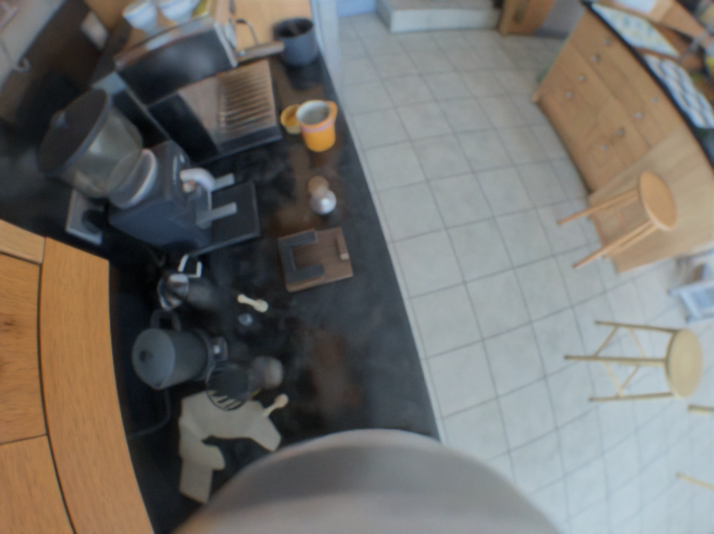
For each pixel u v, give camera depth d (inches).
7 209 10.11
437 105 69.89
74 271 6.03
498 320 56.07
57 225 14.31
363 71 74.24
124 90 14.77
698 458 41.70
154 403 20.78
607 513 42.57
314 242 22.66
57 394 4.54
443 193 63.28
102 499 4.55
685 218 34.49
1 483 2.36
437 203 62.73
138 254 23.85
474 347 55.09
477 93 70.92
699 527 34.79
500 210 61.80
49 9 11.03
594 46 40.49
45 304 4.84
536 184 63.17
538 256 58.85
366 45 77.65
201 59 15.27
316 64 29.08
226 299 22.84
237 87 25.71
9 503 2.32
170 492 18.09
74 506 3.71
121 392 17.41
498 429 50.76
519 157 65.17
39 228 12.66
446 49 76.34
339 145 25.85
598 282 56.59
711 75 30.68
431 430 19.76
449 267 59.18
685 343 28.83
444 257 59.74
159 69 14.59
